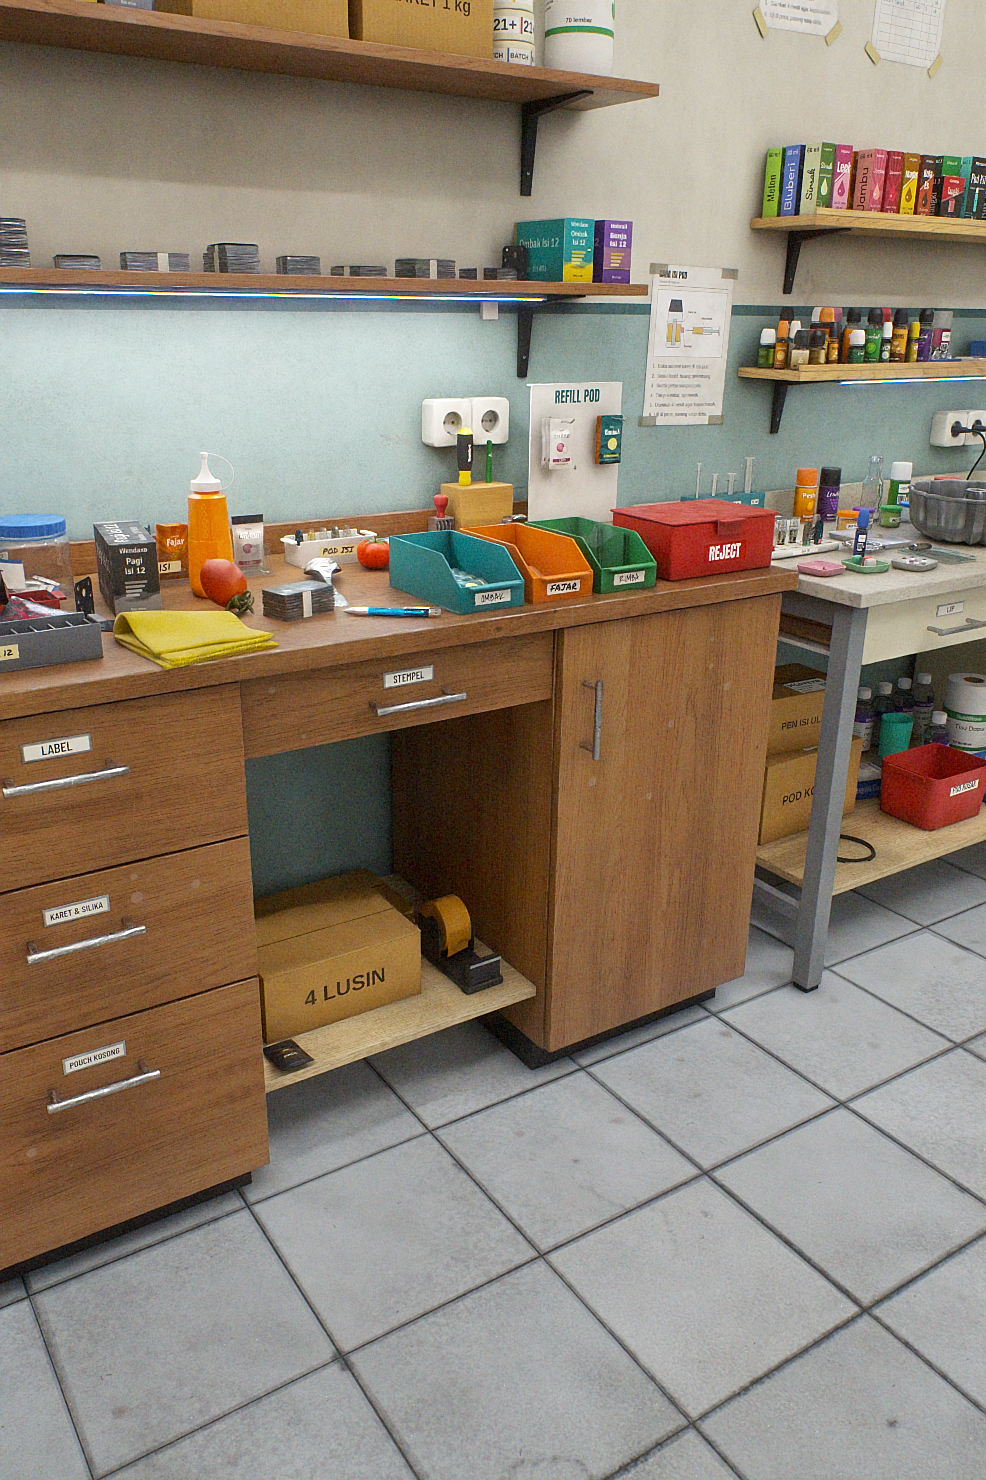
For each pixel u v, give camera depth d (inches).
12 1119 55.22
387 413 78.35
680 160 85.27
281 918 72.79
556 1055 78.31
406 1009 71.54
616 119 81.35
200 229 68.31
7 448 66.06
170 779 54.54
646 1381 55.17
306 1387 54.63
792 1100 74.89
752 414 96.52
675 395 91.40
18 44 60.66
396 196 74.25
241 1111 62.46
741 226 90.13
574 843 70.22
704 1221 64.88
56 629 52.11
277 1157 69.28
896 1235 64.08
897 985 87.80
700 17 82.65
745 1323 58.40
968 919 97.47
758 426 97.28
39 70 61.51
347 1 62.12
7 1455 51.22
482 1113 73.29
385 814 87.99
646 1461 51.34
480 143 76.33
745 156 88.38
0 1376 54.97
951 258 104.14
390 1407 53.70
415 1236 63.56
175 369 69.88
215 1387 54.56
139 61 63.98
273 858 83.71
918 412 107.79
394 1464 51.06
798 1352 56.82
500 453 84.18
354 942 70.18
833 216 86.12
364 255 74.24
